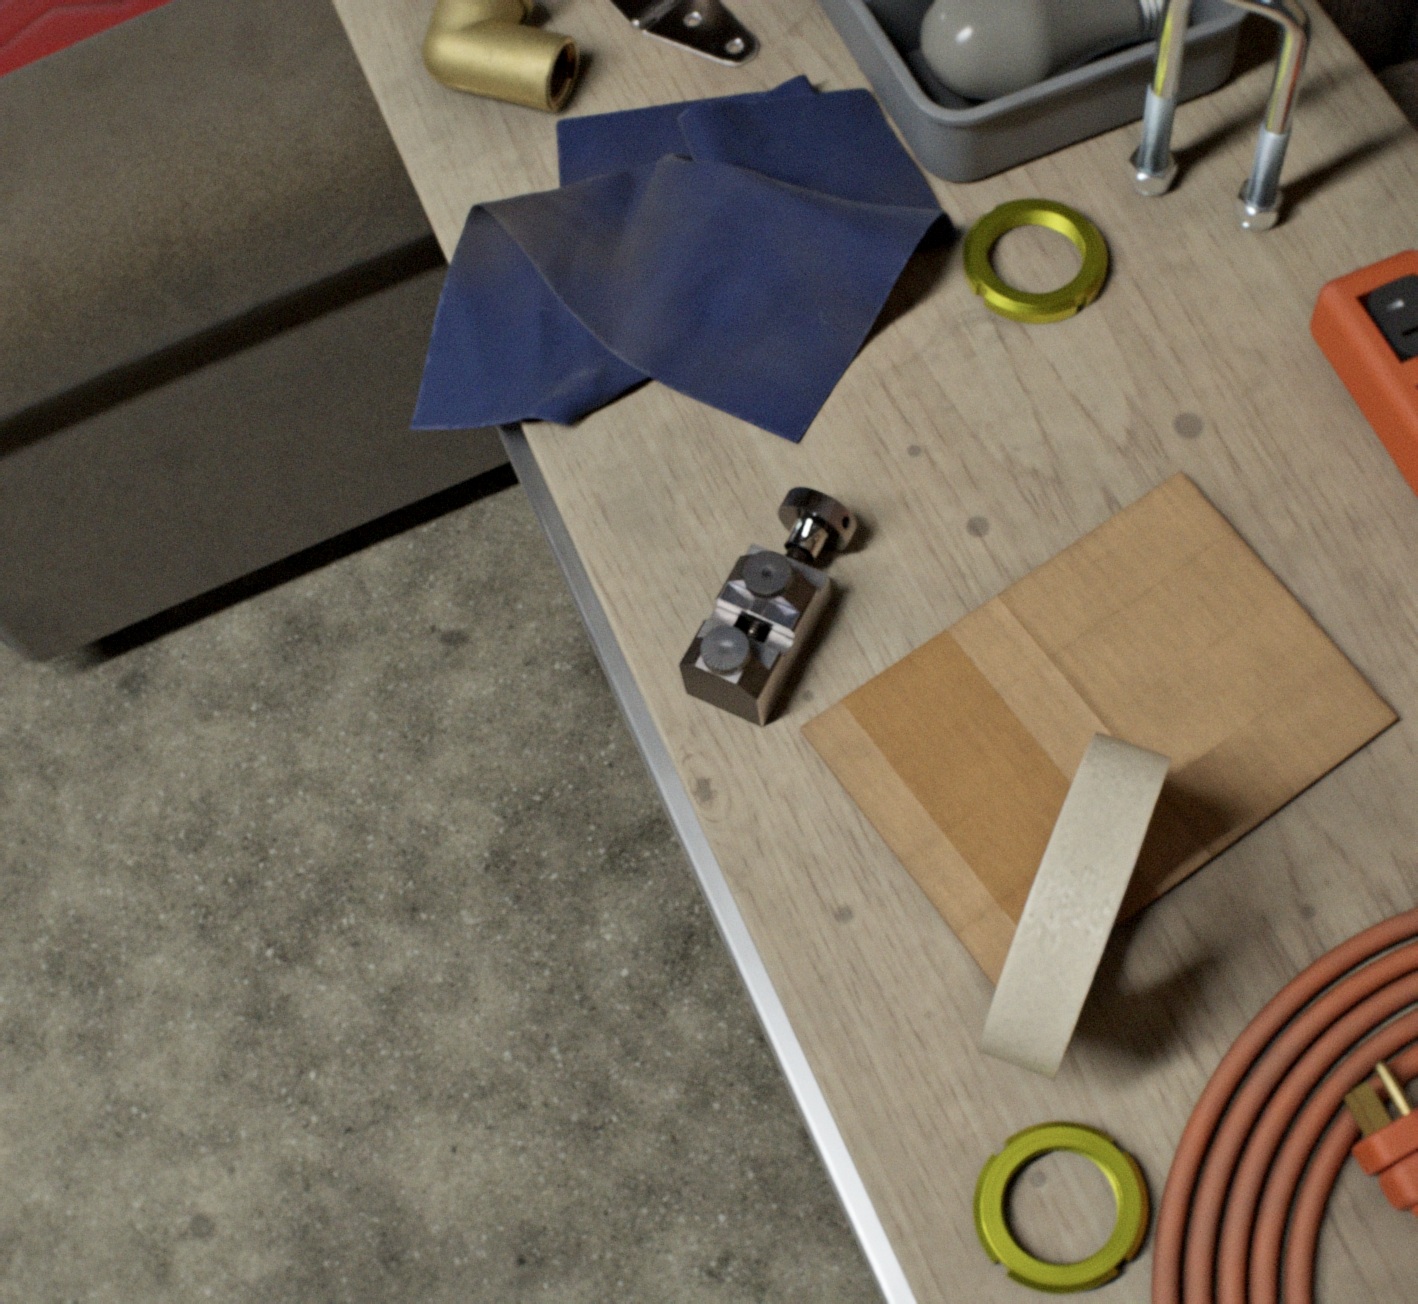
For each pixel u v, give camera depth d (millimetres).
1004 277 793
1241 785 694
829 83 842
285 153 1237
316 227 1278
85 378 1313
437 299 1446
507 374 798
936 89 831
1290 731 699
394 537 1764
